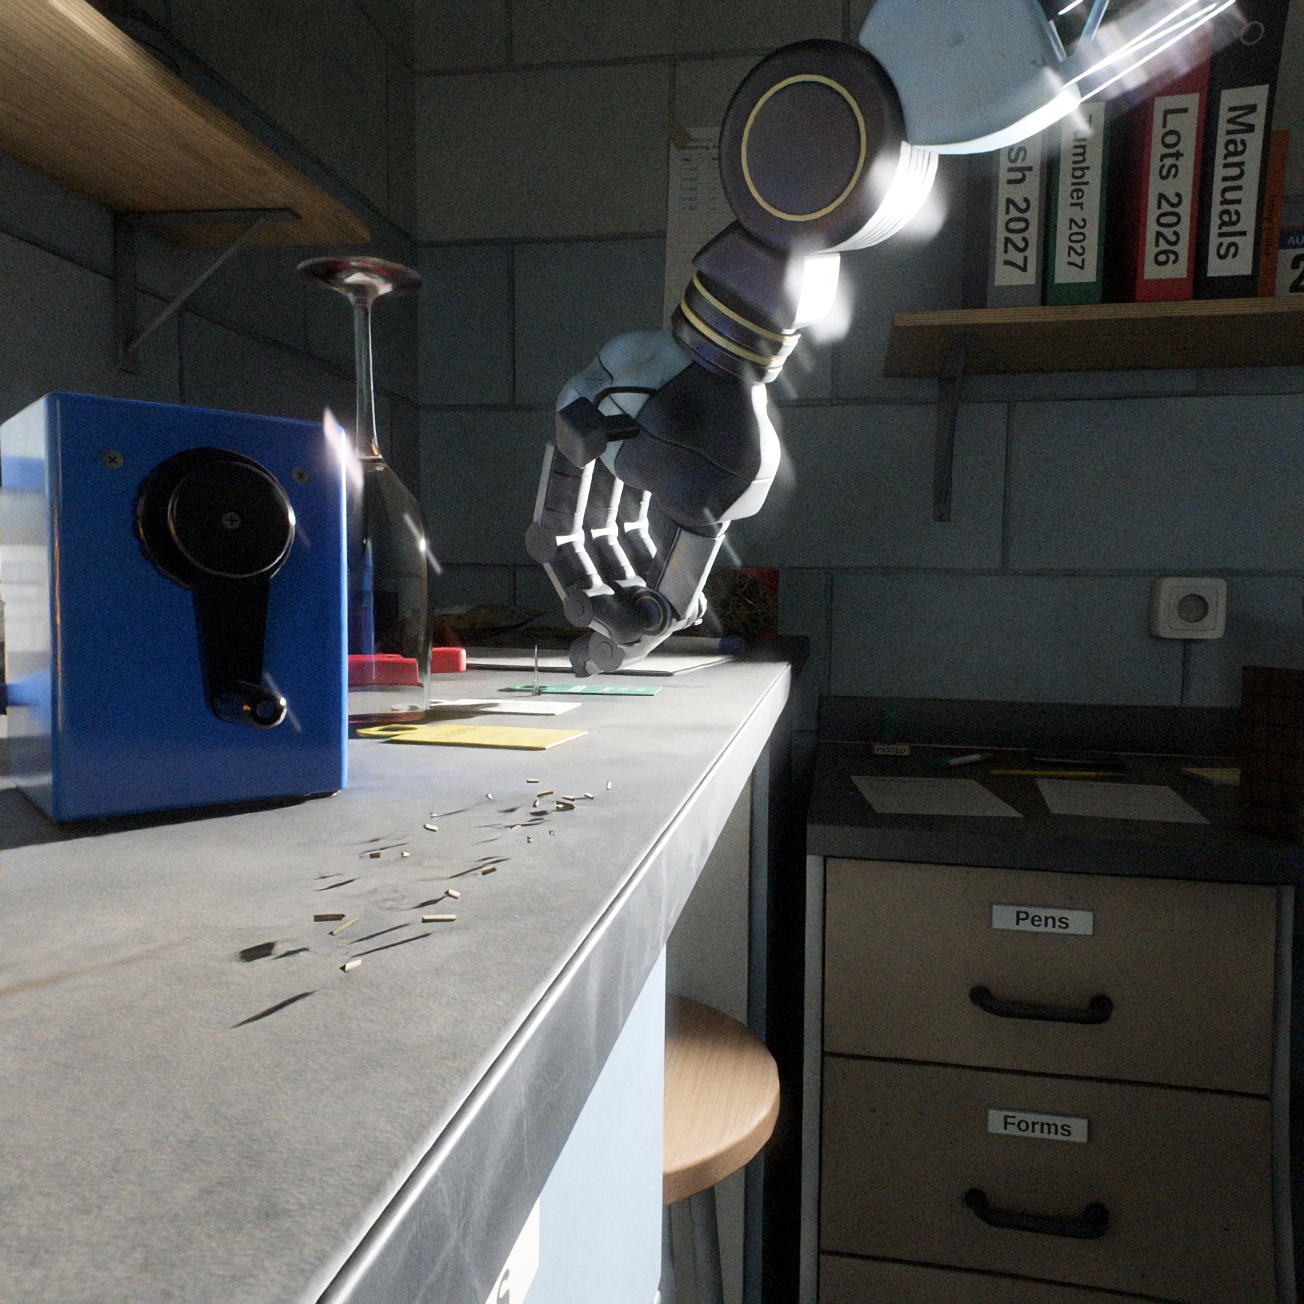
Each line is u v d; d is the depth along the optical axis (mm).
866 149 433
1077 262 1228
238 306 1185
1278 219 1273
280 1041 158
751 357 503
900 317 1258
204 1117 136
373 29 1506
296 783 324
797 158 442
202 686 306
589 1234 317
